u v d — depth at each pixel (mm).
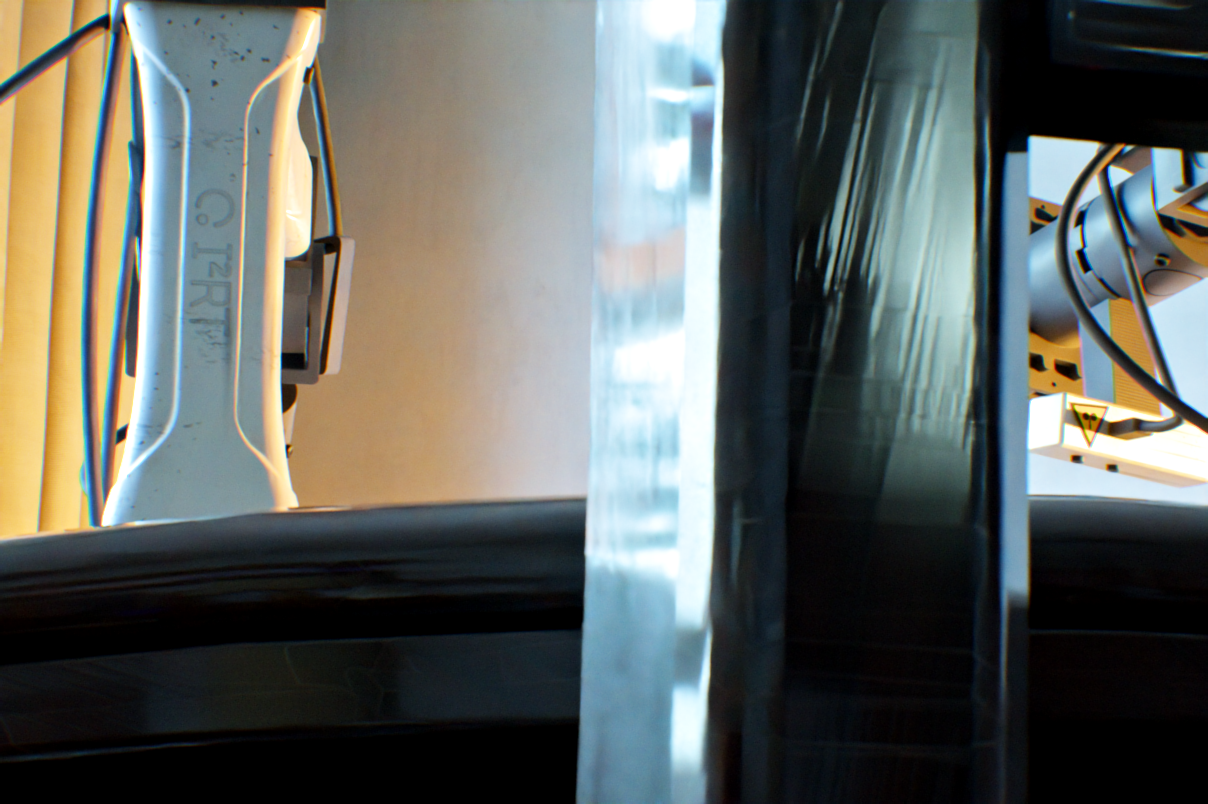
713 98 389
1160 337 1970
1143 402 1423
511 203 2251
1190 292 1971
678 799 371
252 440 1052
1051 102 407
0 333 1939
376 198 2313
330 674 637
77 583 656
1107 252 1421
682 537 378
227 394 1051
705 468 379
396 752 640
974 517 376
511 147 2269
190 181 1054
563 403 2171
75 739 644
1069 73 404
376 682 635
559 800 648
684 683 374
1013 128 395
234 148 1057
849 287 378
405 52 2347
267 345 1056
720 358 381
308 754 641
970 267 382
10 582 660
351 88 2361
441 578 641
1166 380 1373
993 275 387
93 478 1106
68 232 2025
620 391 421
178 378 1050
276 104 1061
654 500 394
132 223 1256
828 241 379
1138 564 641
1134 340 1435
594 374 440
